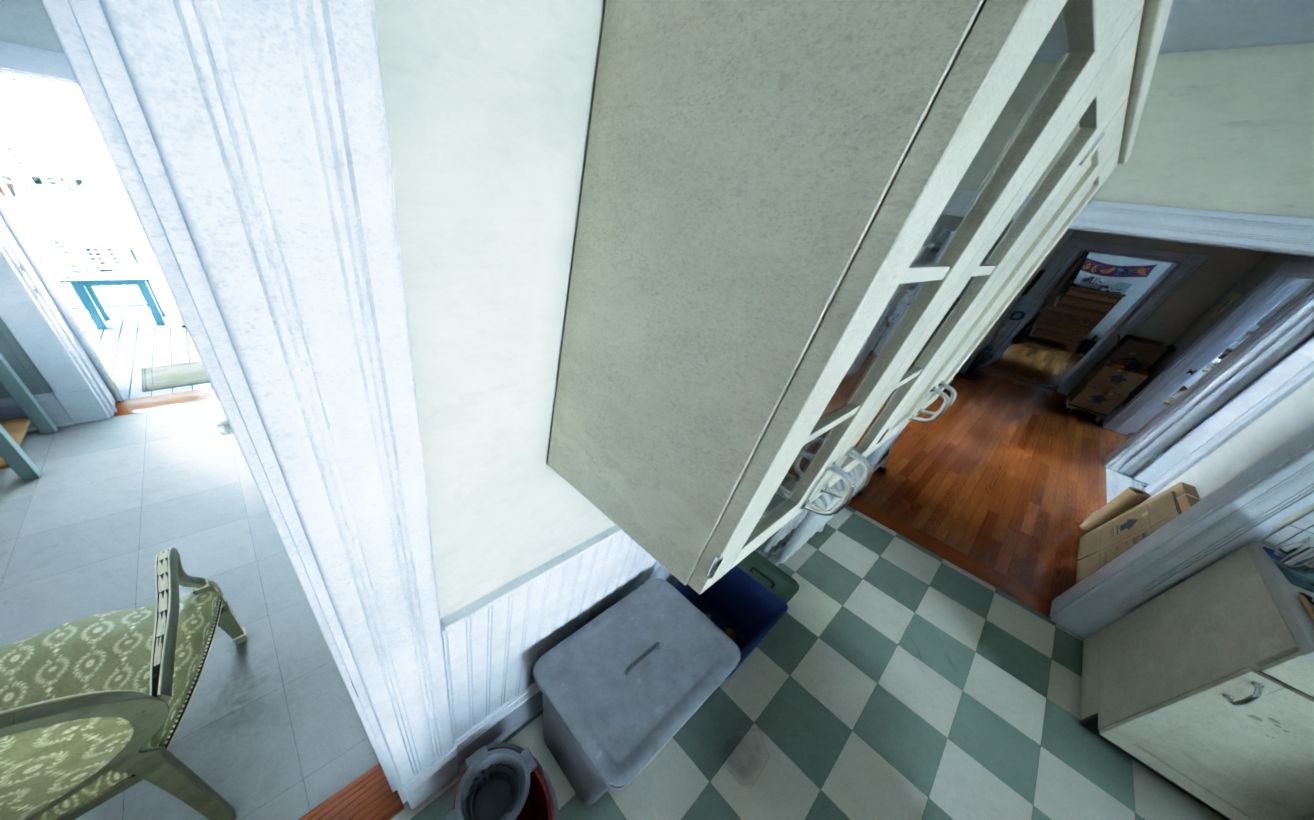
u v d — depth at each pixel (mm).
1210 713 1184
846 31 235
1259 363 2724
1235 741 1169
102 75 217
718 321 350
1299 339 2604
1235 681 1134
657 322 400
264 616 1445
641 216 380
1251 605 1246
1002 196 353
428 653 702
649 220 374
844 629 1703
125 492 1847
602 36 358
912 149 230
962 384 4861
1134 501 2355
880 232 251
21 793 670
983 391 4730
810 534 1895
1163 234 1390
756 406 345
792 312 301
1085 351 7395
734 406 361
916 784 1255
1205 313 4167
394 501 479
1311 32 1099
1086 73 311
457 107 324
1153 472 3159
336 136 274
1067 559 2285
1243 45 1205
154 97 219
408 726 809
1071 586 2101
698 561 455
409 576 566
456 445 515
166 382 2674
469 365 462
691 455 415
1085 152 499
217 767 1085
